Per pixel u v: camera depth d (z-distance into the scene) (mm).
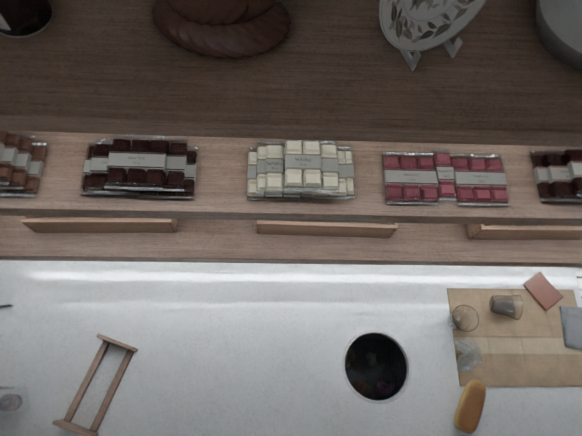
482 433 1333
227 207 877
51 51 608
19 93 582
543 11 630
